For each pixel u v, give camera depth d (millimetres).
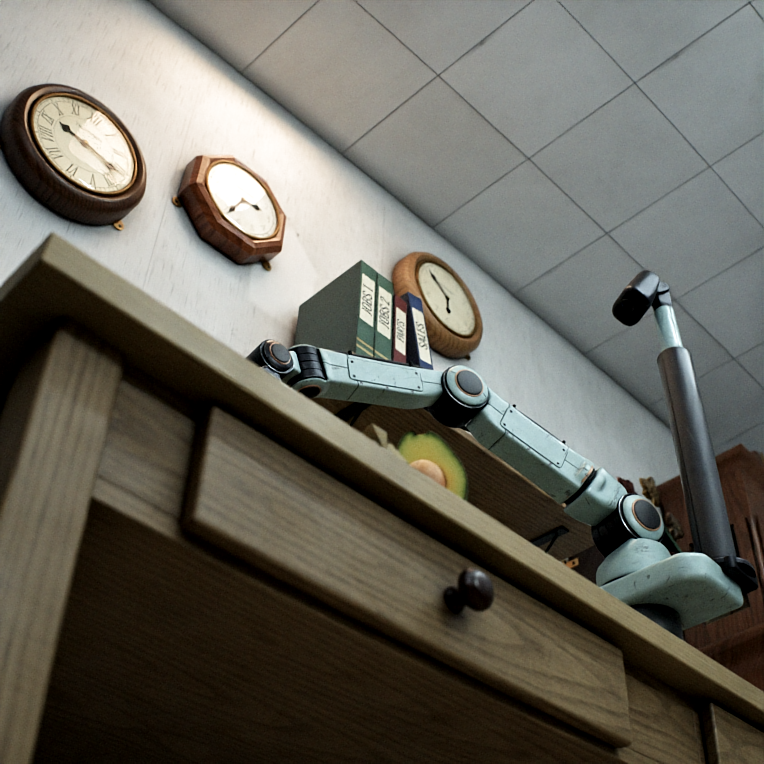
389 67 2207
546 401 2547
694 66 2172
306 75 2227
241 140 2100
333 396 1292
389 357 1762
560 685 830
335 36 2153
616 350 2835
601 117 2283
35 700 501
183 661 750
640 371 2895
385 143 2356
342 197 2290
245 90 2208
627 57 2165
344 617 709
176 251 1779
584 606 888
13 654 505
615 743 865
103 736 865
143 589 675
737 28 2096
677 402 1453
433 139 2345
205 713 818
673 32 2114
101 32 1920
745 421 3044
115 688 791
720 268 2601
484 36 2143
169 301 1704
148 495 632
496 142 2346
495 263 2617
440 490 802
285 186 2139
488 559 835
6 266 1473
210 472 657
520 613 837
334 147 2368
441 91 2249
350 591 700
